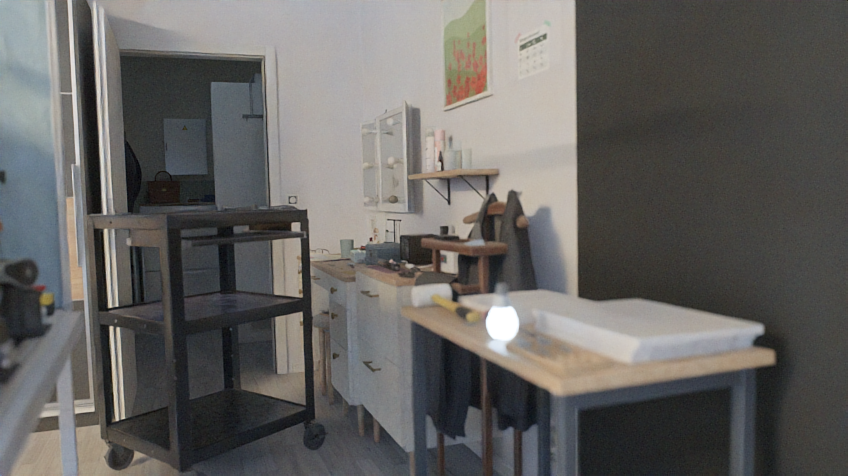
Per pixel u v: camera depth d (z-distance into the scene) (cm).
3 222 177.7
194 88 599.2
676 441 156.3
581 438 194.6
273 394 375.6
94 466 276.7
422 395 180.4
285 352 419.4
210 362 453.8
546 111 218.1
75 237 322.8
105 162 299.6
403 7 347.1
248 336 511.5
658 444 162.4
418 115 333.1
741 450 123.7
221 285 314.7
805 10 119.0
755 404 133.8
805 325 122.1
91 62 363.9
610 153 175.4
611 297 177.9
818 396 120.1
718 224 141.1
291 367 422.8
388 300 249.8
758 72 129.4
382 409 264.5
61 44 316.0
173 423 235.0
